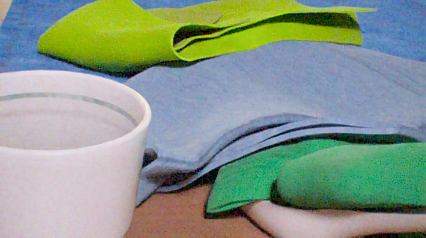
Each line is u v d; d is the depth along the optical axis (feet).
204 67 1.536
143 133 1.047
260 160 1.228
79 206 1.014
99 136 1.171
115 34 1.597
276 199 1.197
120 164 1.026
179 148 1.302
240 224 1.259
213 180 1.363
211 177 1.371
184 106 1.456
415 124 1.465
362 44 1.878
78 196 1.008
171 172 1.230
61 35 1.663
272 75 1.568
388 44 1.889
